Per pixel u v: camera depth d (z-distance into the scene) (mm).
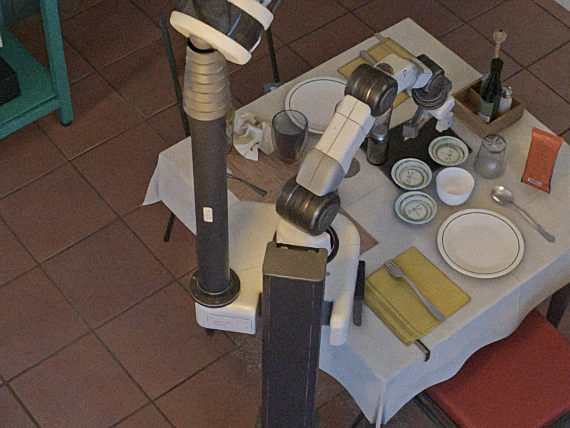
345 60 3128
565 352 2902
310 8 4399
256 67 4191
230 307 2052
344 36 4303
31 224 3728
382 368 2527
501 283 2674
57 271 3613
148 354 3429
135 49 4243
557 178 2878
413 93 2268
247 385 3370
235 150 2918
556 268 2761
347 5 4411
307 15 4373
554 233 2768
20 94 3875
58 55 3753
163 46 4256
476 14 4396
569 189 2856
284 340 2042
